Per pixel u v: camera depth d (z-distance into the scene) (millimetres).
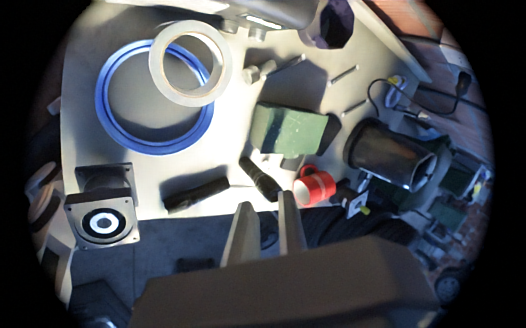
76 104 273
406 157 505
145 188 394
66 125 278
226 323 57
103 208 250
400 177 522
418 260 69
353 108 563
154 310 68
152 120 337
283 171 559
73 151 300
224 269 74
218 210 514
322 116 441
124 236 272
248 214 124
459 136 1857
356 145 610
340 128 569
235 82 379
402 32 483
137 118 325
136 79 297
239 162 464
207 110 368
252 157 484
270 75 399
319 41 356
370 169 599
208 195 435
